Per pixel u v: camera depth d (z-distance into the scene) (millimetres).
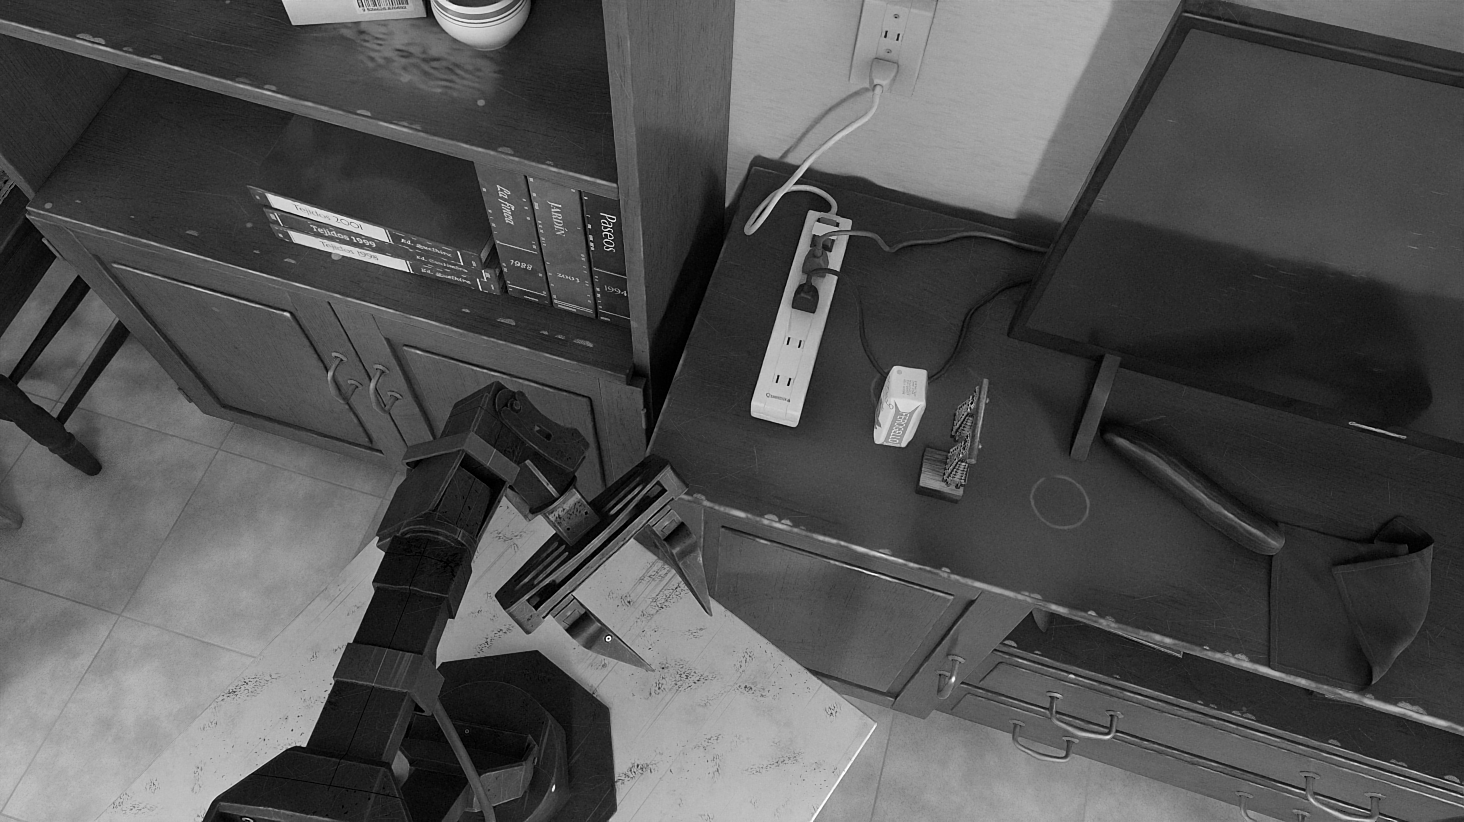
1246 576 1069
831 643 1425
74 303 1673
